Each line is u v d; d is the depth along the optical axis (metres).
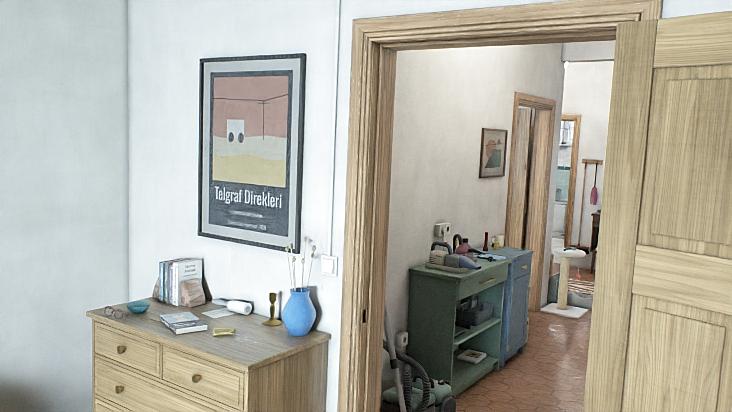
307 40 2.506
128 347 2.565
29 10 2.750
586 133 8.551
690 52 1.611
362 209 2.396
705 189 1.600
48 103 2.861
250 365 2.161
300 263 2.613
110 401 2.674
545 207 6.221
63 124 2.930
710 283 1.599
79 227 3.049
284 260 2.663
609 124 1.788
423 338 4.067
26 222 2.833
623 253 1.772
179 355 2.385
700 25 1.590
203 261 2.960
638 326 1.756
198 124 2.911
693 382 1.644
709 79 1.582
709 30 1.574
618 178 1.774
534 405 4.070
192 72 2.909
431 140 4.159
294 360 2.381
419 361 4.097
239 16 2.711
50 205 2.918
